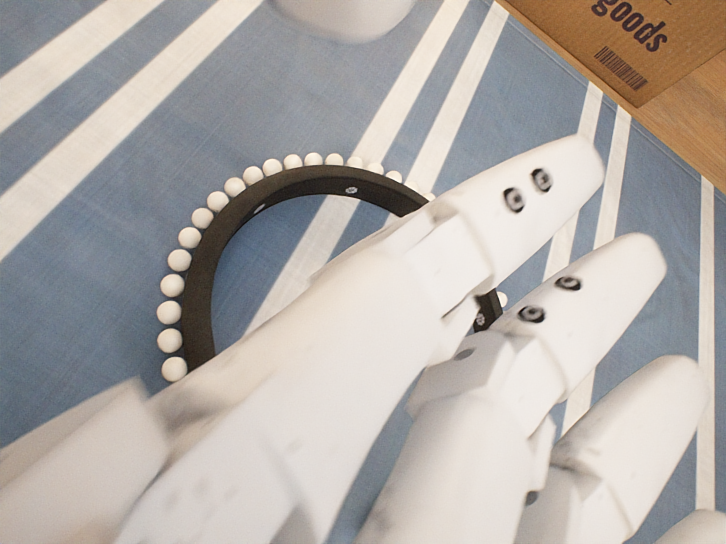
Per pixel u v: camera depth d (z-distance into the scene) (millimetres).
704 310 319
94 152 181
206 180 197
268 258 196
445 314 55
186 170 194
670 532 72
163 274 176
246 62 227
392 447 190
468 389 55
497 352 60
